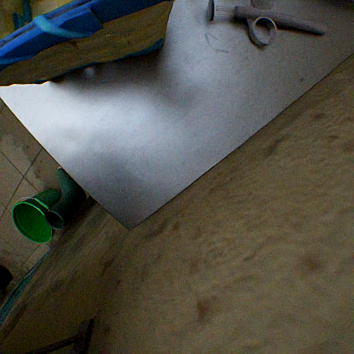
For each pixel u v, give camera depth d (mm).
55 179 964
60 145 176
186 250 155
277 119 219
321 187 100
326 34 139
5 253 1192
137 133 179
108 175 194
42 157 904
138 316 124
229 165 221
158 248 189
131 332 114
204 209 187
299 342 50
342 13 126
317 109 164
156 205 213
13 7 91
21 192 978
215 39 145
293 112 200
